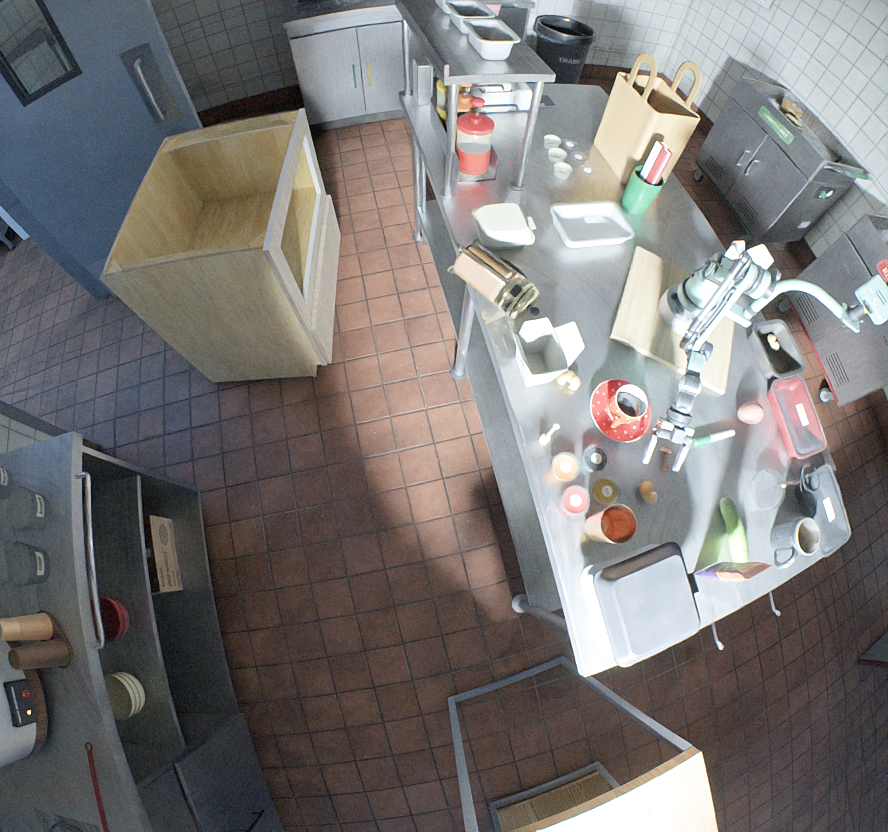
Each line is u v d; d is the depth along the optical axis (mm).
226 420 1804
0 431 1088
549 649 1520
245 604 1548
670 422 793
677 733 1373
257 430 1792
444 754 1370
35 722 538
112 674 899
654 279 1044
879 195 1430
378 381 1877
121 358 1902
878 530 1648
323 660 1489
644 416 917
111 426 1779
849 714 1297
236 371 1772
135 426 1782
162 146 1246
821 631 1485
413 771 1341
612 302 1034
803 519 751
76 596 720
